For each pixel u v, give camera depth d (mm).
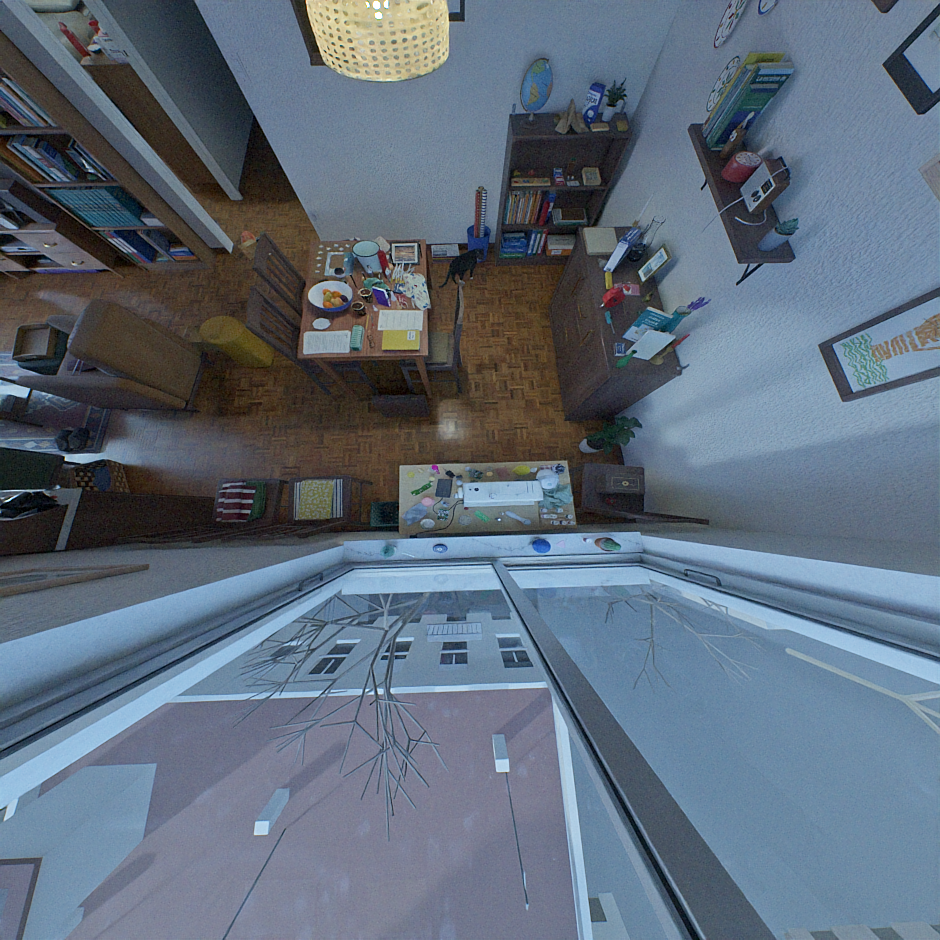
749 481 1265
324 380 2474
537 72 1606
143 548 1329
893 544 784
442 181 2268
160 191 2277
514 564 1168
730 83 1096
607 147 2064
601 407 2090
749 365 1240
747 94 1039
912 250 787
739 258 1063
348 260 1855
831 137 940
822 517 1014
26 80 1589
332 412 2396
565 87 1782
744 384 1266
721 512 1410
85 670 377
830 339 953
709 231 1398
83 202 2168
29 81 1601
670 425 1721
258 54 1618
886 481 857
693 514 1583
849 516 943
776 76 1013
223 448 2309
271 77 1704
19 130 1750
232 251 2838
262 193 3046
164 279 2743
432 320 2641
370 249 1759
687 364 1569
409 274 1726
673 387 1682
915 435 798
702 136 1221
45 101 1661
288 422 2371
